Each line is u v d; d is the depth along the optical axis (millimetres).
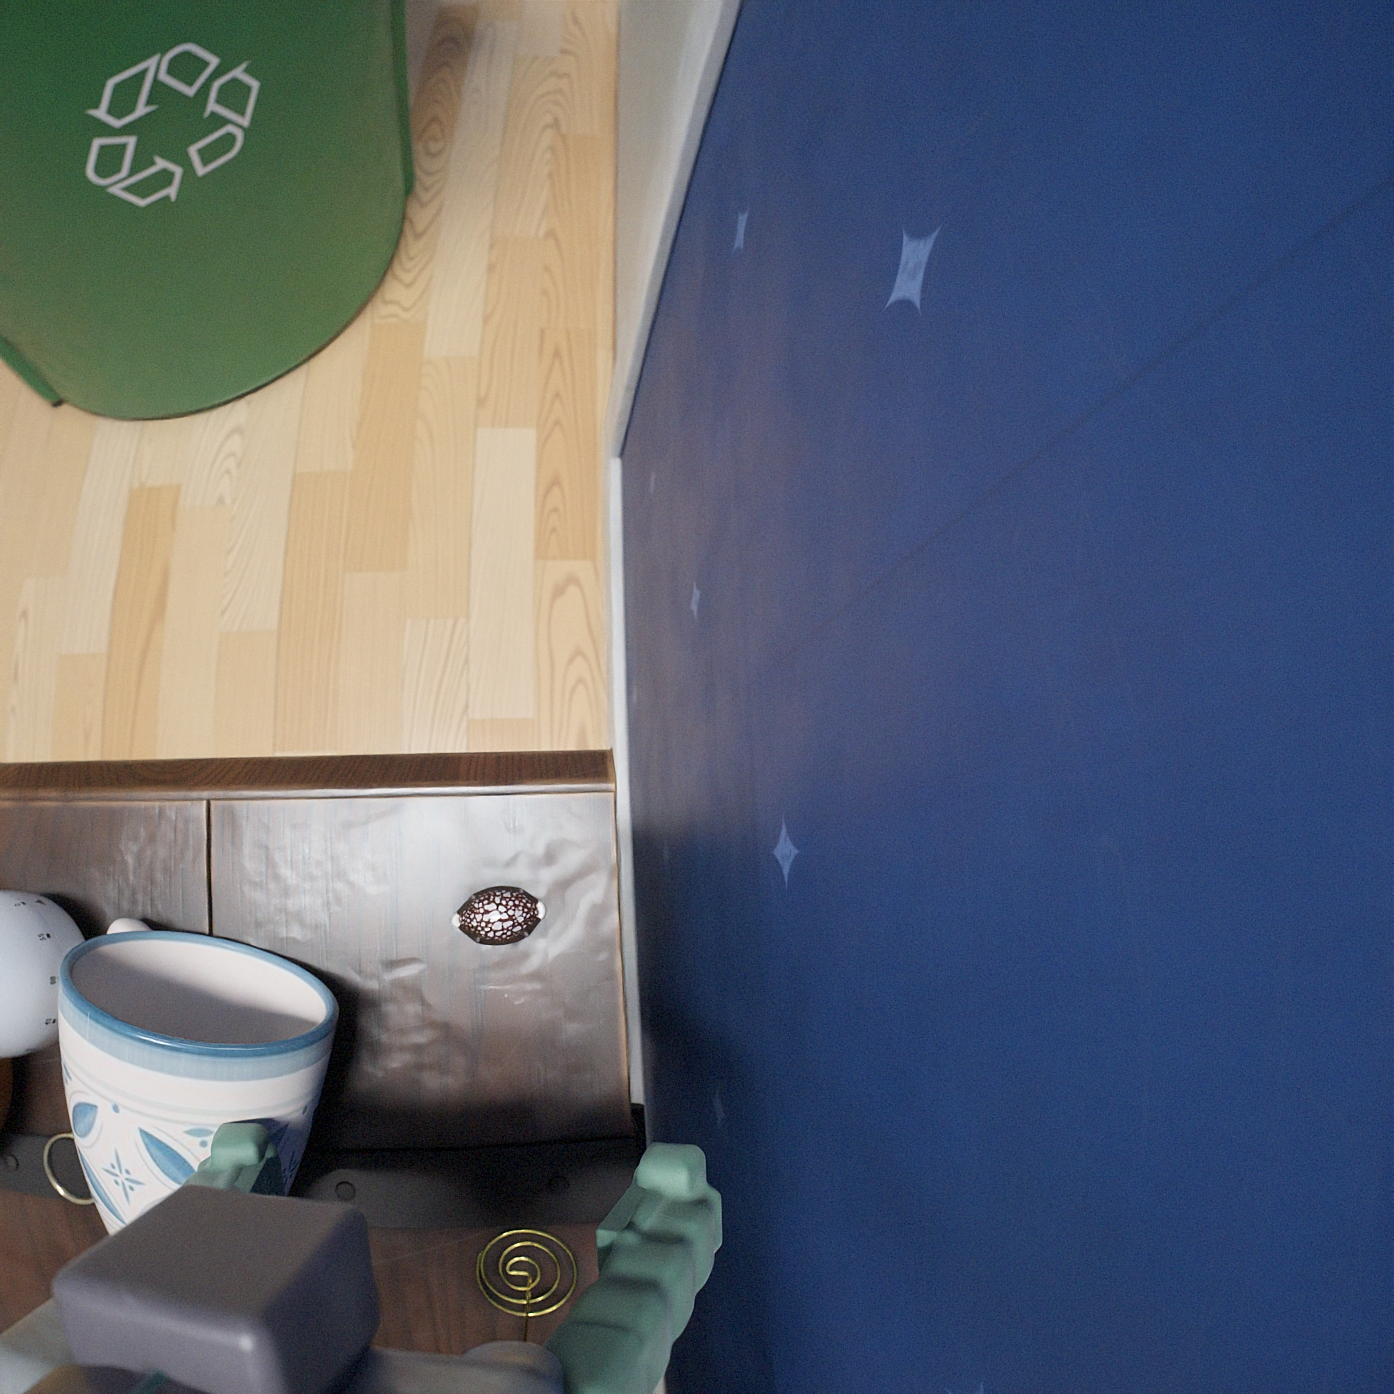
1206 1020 93
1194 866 97
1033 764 135
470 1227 262
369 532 780
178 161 431
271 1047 192
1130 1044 108
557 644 807
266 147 485
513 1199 266
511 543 810
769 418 283
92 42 286
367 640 767
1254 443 82
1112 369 106
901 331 175
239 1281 72
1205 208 81
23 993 192
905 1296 177
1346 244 61
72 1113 177
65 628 696
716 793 383
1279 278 72
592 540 828
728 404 342
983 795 152
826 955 239
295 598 756
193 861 260
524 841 287
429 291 825
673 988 520
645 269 509
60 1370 59
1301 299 70
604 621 820
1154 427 99
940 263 153
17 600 685
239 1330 63
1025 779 138
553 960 284
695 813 434
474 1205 263
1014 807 141
